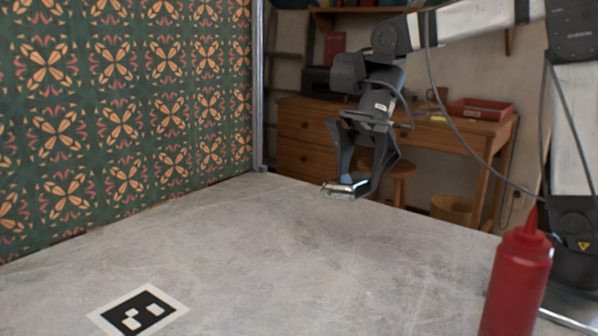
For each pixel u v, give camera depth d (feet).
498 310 1.484
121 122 2.580
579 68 1.741
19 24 2.035
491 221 7.178
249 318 1.827
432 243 2.516
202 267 2.203
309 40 8.469
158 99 2.781
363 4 7.099
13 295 1.932
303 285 2.069
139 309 1.864
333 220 2.780
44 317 1.792
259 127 3.587
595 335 1.762
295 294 1.998
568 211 1.904
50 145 2.288
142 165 2.791
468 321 1.839
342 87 2.343
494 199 7.162
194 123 3.084
